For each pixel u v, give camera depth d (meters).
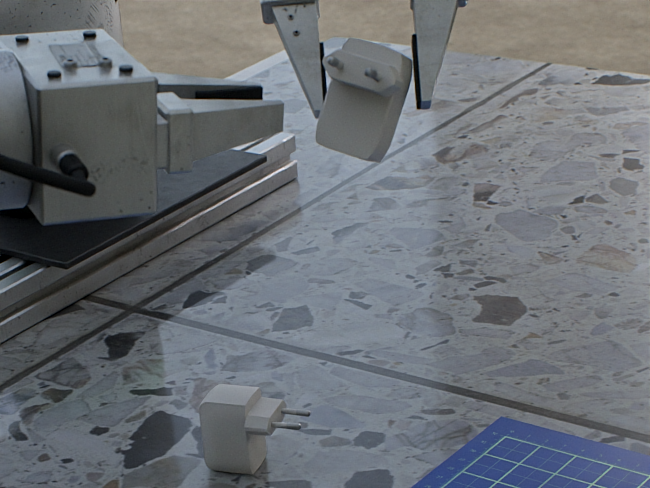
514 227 1.471
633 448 1.140
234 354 1.318
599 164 1.574
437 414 1.206
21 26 1.398
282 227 1.523
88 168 0.767
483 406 1.209
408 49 1.923
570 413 1.188
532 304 1.340
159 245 1.493
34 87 0.750
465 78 1.818
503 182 1.560
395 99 0.830
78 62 0.777
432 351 1.289
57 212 0.771
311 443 1.189
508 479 1.118
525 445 1.152
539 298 1.348
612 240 1.427
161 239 1.493
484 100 1.754
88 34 0.814
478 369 1.257
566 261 1.401
